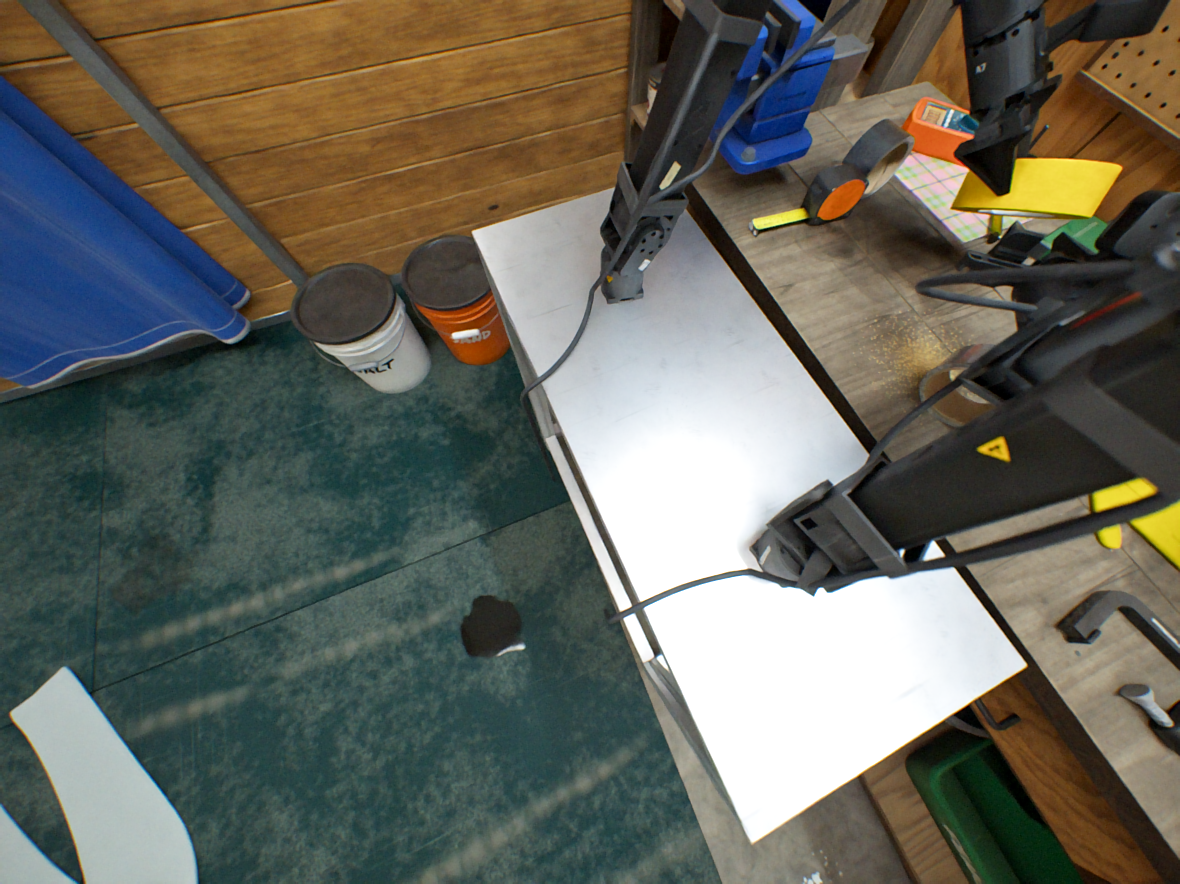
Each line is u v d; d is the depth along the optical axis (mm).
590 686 1187
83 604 1255
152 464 1425
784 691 395
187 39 967
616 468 479
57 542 1323
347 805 1078
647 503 464
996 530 474
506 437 1480
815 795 365
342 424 1492
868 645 411
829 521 327
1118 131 624
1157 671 421
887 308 595
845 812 1085
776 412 510
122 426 1478
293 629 1234
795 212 649
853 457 488
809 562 366
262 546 1325
